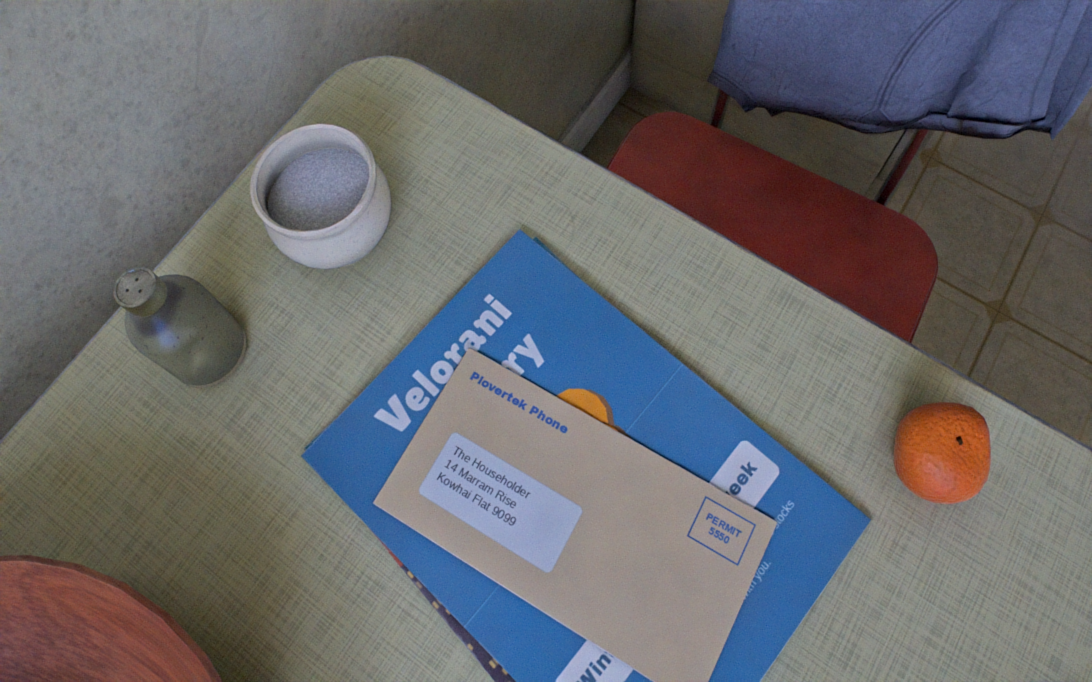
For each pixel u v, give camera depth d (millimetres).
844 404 467
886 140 1200
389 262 511
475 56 940
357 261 512
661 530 434
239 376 484
